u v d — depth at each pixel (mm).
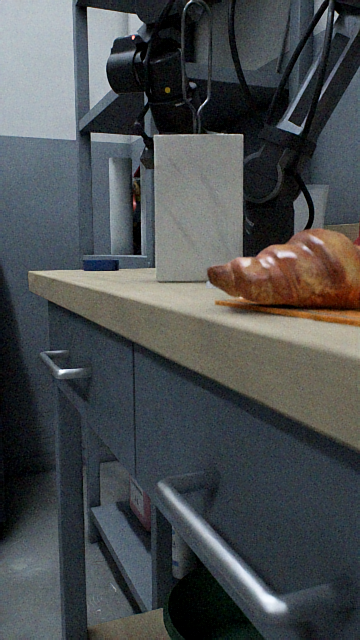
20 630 1385
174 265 607
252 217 740
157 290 491
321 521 251
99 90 2294
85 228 1671
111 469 2395
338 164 1129
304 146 707
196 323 317
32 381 2326
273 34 1320
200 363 315
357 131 1072
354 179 1088
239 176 596
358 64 692
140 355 481
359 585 229
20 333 2286
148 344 397
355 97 1072
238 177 596
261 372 253
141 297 421
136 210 1555
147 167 827
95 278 704
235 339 274
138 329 416
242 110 1396
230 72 1159
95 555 1722
